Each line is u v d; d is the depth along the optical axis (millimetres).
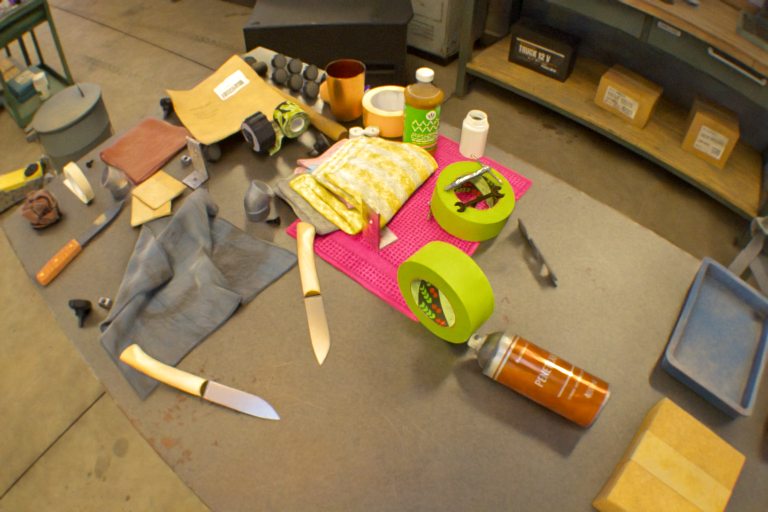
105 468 1306
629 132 2071
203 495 535
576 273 761
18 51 3340
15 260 1828
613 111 2154
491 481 558
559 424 603
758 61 1343
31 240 790
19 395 1427
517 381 597
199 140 914
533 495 543
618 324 700
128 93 2646
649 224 2008
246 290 730
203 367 650
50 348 1566
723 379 625
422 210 837
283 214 831
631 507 478
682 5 1580
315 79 1090
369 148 842
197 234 757
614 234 815
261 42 1976
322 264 766
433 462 575
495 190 789
